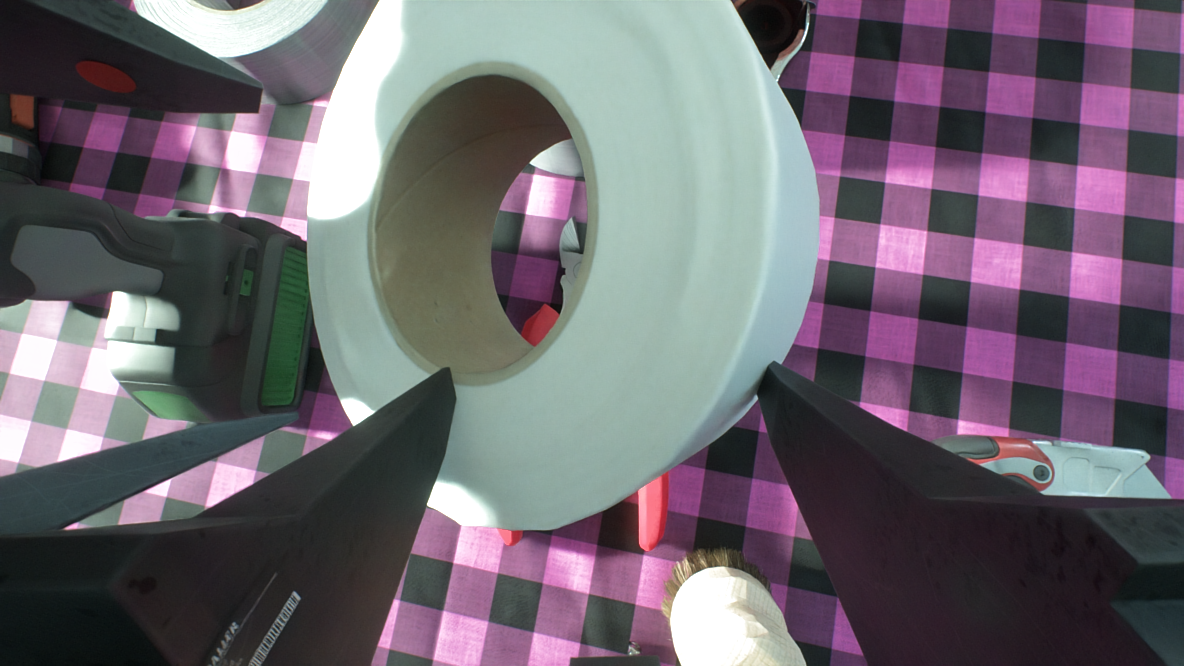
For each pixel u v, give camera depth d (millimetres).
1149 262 258
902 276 267
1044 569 54
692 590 218
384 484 94
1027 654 56
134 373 219
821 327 267
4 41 91
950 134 276
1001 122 274
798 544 252
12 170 291
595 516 262
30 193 166
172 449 84
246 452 281
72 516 73
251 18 268
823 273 270
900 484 75
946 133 276
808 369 264
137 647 51
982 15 284
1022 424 252
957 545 65
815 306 268
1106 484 234
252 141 309
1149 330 254
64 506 73
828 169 278
